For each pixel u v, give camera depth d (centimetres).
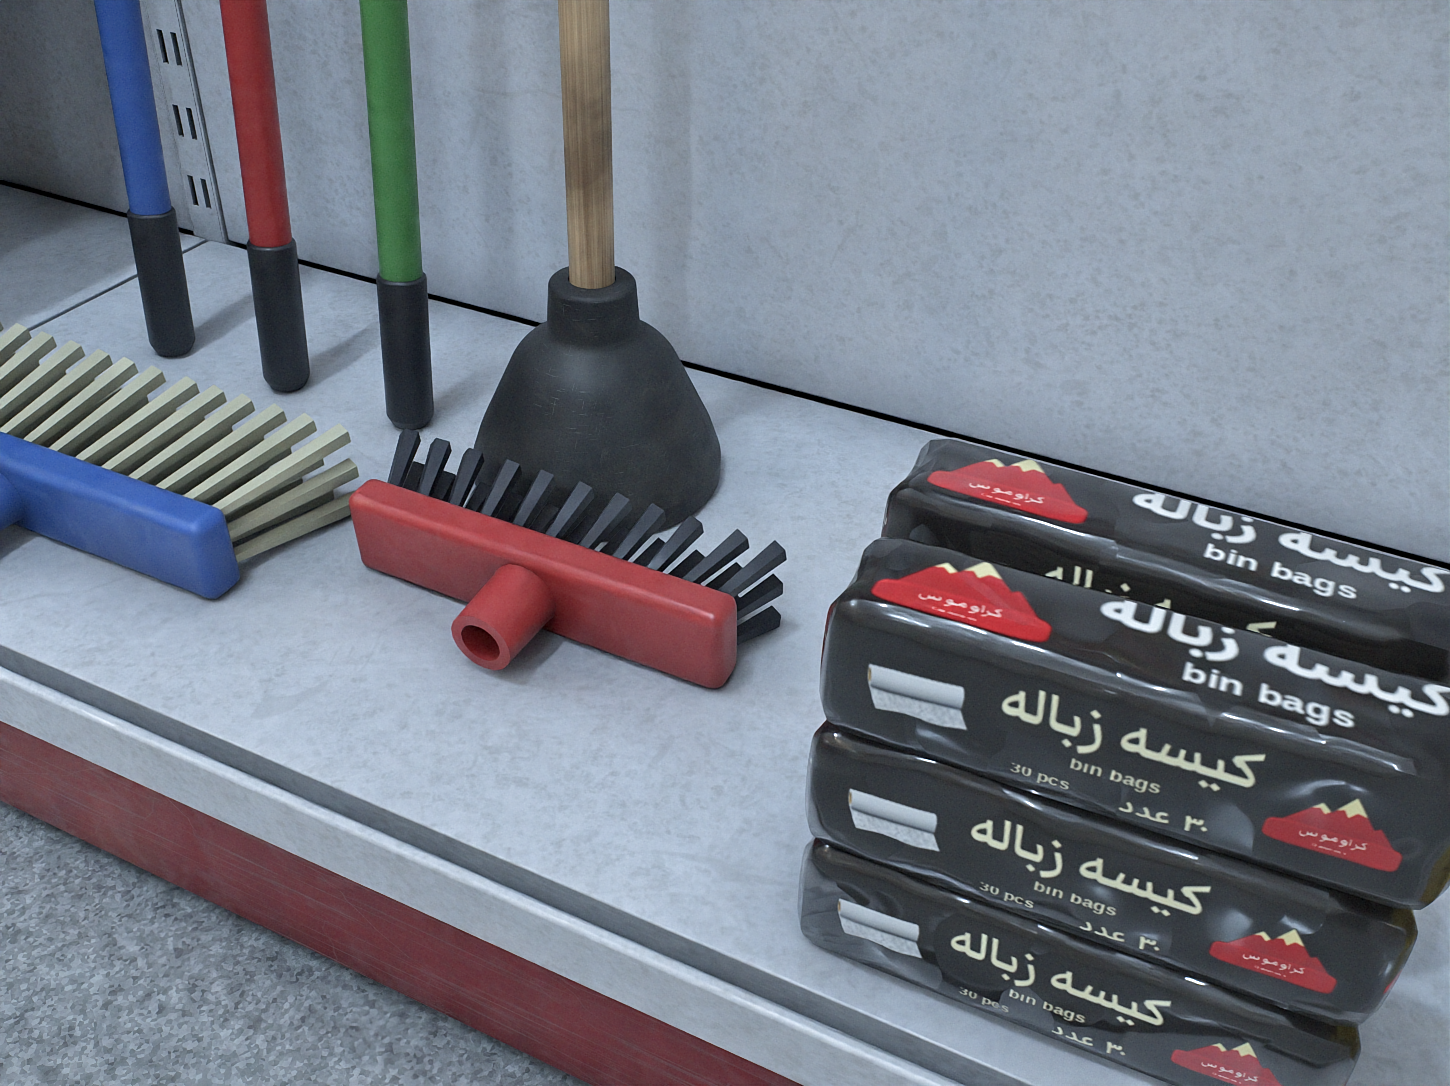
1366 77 60.2
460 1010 61.7
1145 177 66.8
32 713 61.1
